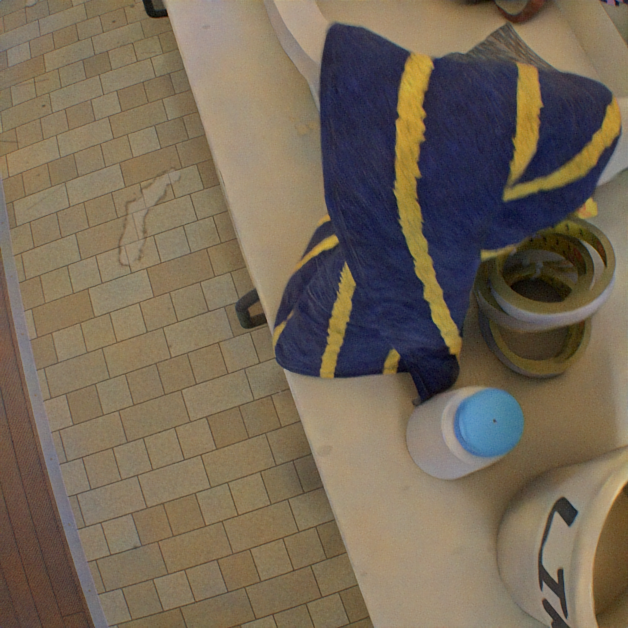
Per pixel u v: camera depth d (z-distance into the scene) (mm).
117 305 1412
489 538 414
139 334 1396
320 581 1263
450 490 423
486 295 399
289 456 1333
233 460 1328
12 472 1302
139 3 1655
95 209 1475
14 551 1254
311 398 438
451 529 415
